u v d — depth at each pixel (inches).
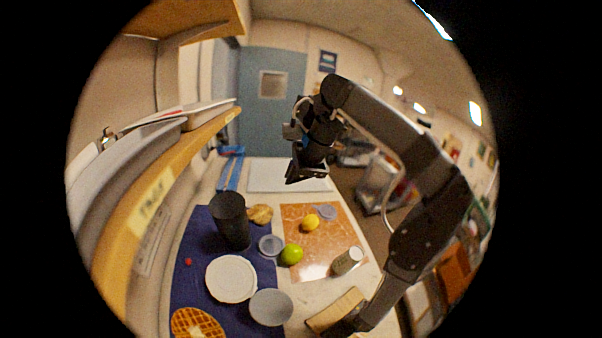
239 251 15.37
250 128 71.01
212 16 4.96
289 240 17.99
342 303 9.67
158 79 8.58
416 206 4.43
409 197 65.27
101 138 2.32
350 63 71.58
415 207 4.42
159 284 7.91
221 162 34.29
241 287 9.68
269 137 77.57
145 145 2.99
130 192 2.29
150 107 9.33
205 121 8.65
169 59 8.98
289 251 14.17
